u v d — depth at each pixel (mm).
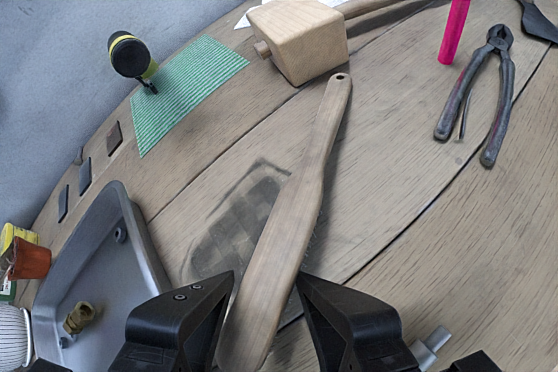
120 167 291
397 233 149
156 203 234
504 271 112
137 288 199
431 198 149
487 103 157
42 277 270
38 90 254
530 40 159
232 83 270
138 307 59
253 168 207
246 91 254
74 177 352
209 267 184
